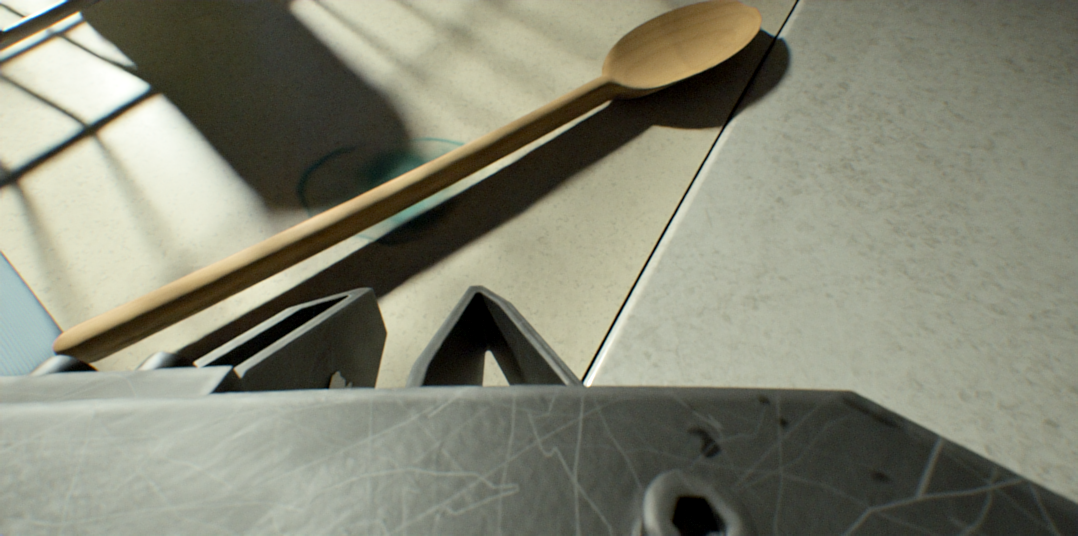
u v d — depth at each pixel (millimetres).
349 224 164
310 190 190
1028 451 131
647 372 144
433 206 182
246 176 195
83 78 228
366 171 193
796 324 150
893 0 227
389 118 209
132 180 196
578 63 223
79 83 226
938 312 150
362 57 231
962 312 150
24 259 178
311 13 250
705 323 151
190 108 216
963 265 158
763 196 176
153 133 209
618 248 169
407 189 170
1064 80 195
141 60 233
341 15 249
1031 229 163
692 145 193
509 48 231
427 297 163
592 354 149
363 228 168
